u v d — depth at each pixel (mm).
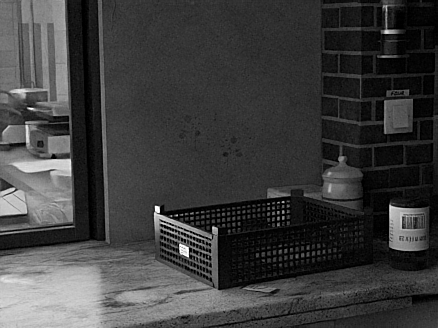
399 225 2080
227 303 1866
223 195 2514
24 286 2007
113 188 2383
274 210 2358
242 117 2508
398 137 2491
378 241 2372
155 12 2370
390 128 2464
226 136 2495
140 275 2082
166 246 2159
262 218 2344
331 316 1929
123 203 2399
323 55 2573
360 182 2363
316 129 2607
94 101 2364
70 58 2337
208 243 1981
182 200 2466
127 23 2343
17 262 2211
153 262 2194
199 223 2257
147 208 2428
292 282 2010
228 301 1879
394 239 2094
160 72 2395
